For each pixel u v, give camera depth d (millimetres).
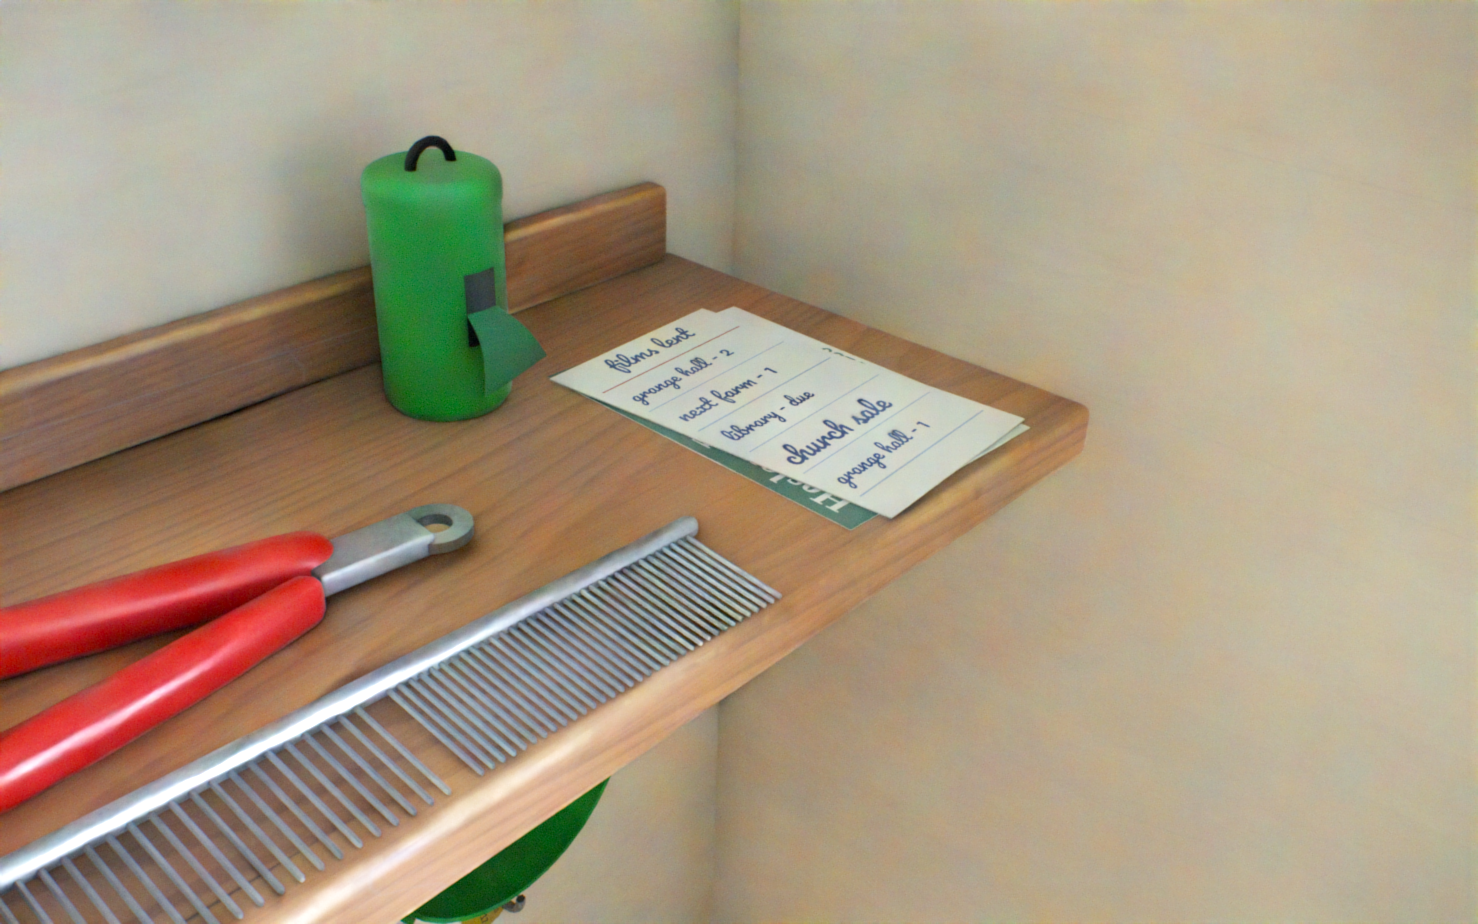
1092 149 453
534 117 472
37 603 305
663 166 528
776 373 445
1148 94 434
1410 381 411
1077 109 451
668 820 698
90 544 349
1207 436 462
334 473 383
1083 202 462
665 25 503
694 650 320
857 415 422
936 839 622
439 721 291
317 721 287
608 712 300
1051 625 534
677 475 389
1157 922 552
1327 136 403
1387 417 420
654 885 710
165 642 315
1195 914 537
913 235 513
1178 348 457
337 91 412
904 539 372
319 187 419
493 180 388
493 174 390
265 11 387
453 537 344
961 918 629
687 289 508
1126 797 540
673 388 433
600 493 379
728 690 331
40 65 348
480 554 351
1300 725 477
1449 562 423
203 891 253
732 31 531
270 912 249
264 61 391
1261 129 414
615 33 486
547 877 635
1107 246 461
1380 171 396
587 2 472
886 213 517
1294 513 451
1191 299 448
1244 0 405
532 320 478
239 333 402
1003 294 495
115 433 384
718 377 441
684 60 517
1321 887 495
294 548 328
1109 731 534
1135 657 513
